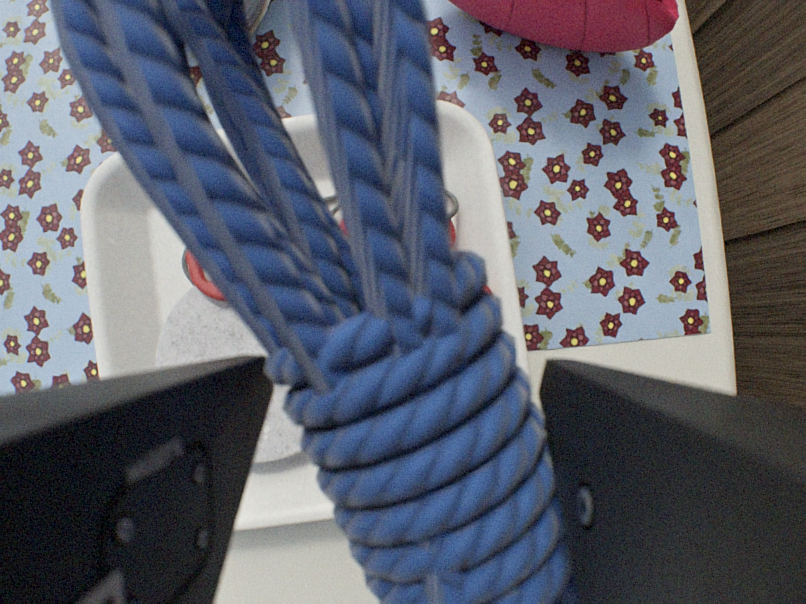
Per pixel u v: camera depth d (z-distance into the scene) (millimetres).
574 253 286
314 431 101
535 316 284
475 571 93
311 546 278
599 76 288
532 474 100
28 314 273
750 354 403
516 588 96
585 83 288
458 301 91
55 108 276
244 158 127
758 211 374
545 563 99
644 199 288
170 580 65
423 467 89
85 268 248
